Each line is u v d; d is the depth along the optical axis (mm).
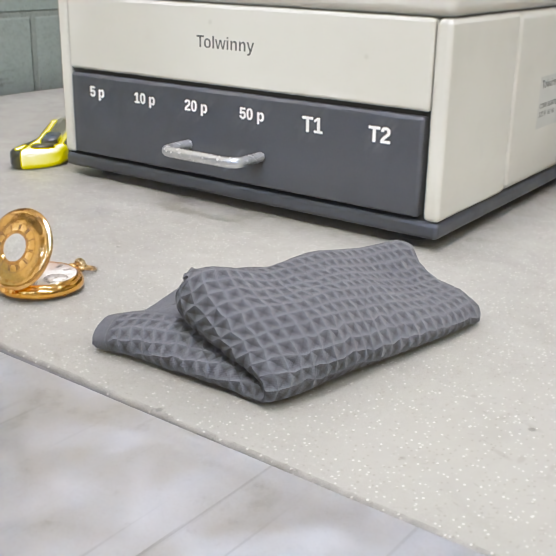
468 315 487
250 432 385
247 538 289
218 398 413
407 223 620
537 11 673
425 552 283
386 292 470
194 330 440
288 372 400
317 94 635
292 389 403
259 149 675
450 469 360
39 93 1235
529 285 559
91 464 328
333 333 419
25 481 317
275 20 639
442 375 439
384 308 454
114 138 762
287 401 412
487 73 620
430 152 596
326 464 362
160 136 731
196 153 670
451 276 572
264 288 430
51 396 377
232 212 701
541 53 692
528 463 365
